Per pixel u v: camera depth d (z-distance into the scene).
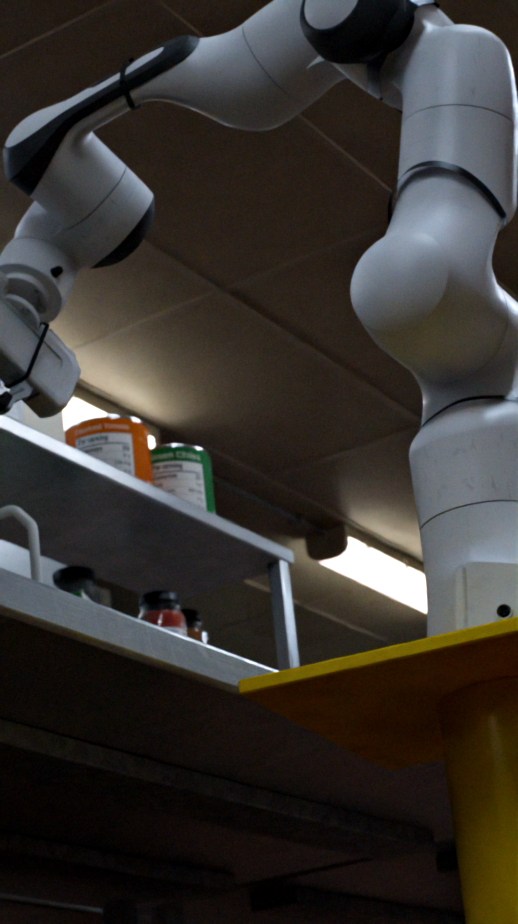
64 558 3.394
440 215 1.605
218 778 1.946
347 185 4.590
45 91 4.084
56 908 2.601
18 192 4.466
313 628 7.861
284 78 1.849
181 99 1.890
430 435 1.574
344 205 4.679
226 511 6.530
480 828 1.438
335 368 5.543
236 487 6.294
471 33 1.692
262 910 2.642
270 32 1.840
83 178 1.950
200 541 3.381
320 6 1.720
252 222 4.713
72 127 1.927
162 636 1.579
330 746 1.878
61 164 1.939
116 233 1.978
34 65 3.988
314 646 8.100
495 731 1.454
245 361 5.448
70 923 2.729
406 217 1.621
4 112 4.143
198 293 5.036
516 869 1.410
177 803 1.944
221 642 7.916
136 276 4.914
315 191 4.603
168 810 1.971
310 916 2.738
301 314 5.209
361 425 5.957
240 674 1.672
